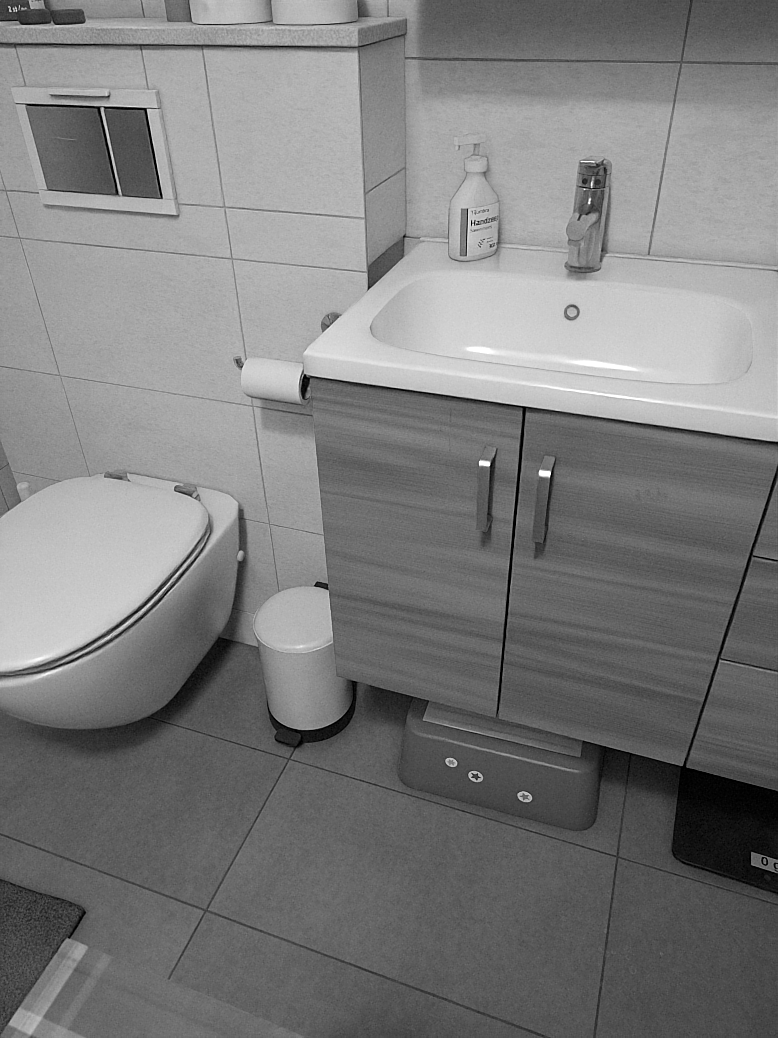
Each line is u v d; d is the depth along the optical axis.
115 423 1.456
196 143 1.093
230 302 1.221
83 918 1.218
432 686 1.152
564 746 1.294
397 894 1.239
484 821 1.340
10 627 1.094
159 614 1.213
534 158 1.121
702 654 0.950
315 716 1.443
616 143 1.075
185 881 1.264
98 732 1.512
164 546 1.242
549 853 1.290
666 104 1.030
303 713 1.435
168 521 1.294
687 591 0.906
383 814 1.355
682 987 1.119
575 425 0.836
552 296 1.088
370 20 1.031
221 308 1.233
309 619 1.382
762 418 0.753
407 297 1.085
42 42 1.076
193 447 1.422
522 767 1.288
